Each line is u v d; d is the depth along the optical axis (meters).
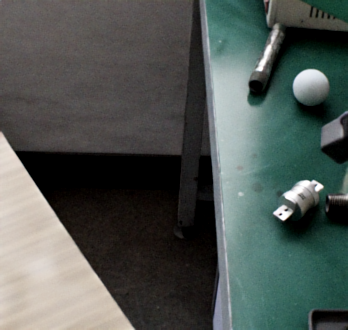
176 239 1.723
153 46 1.562
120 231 1.736
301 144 0.767
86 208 1.789
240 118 0.796
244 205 0.695
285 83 0.851
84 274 0.746
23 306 0.711
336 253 0.652
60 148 1.766
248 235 0.665
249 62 0.881
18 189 0.837
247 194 0.706
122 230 1.738
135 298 1.586
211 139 0.834
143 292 1.600
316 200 0.677
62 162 1.783
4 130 1.725
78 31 1.533
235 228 0.671
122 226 1.748
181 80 1.626
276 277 0.629
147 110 1.686
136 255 1.681
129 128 1.723
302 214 0.666
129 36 1.544
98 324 0.699
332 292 0.617
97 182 1.831
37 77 1.617
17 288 0.728
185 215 1.680
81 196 1.820
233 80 0.851
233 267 0.636
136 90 1.645
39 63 1.590
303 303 0.608
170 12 1.502
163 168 1.798
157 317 1.549
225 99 0.822
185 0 1.482
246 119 0.795
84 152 1.776
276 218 0.665
